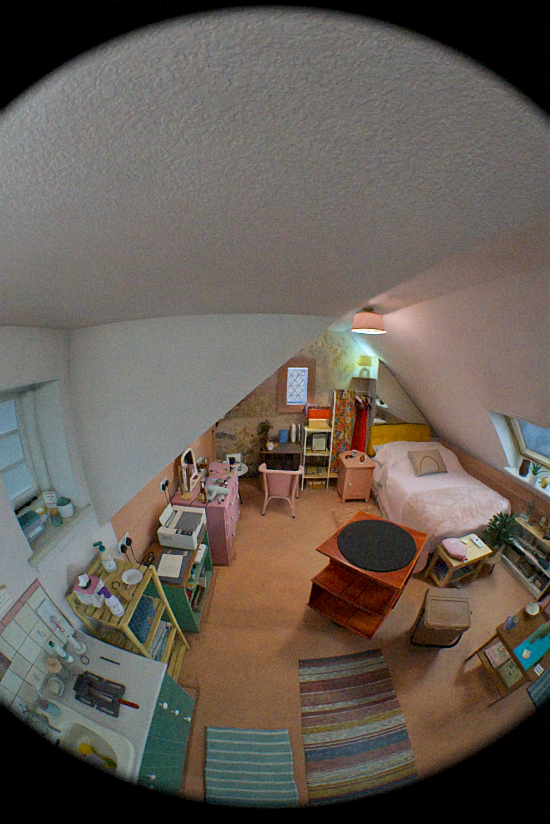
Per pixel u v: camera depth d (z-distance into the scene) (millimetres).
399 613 1480
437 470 2805
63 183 93
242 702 782
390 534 1598
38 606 433
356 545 1521
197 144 102
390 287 439
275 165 135
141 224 208
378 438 3615
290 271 408
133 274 369
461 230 173
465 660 740
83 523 891
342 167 129
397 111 56
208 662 1101
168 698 486
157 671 525
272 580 2038
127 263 314
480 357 1429
